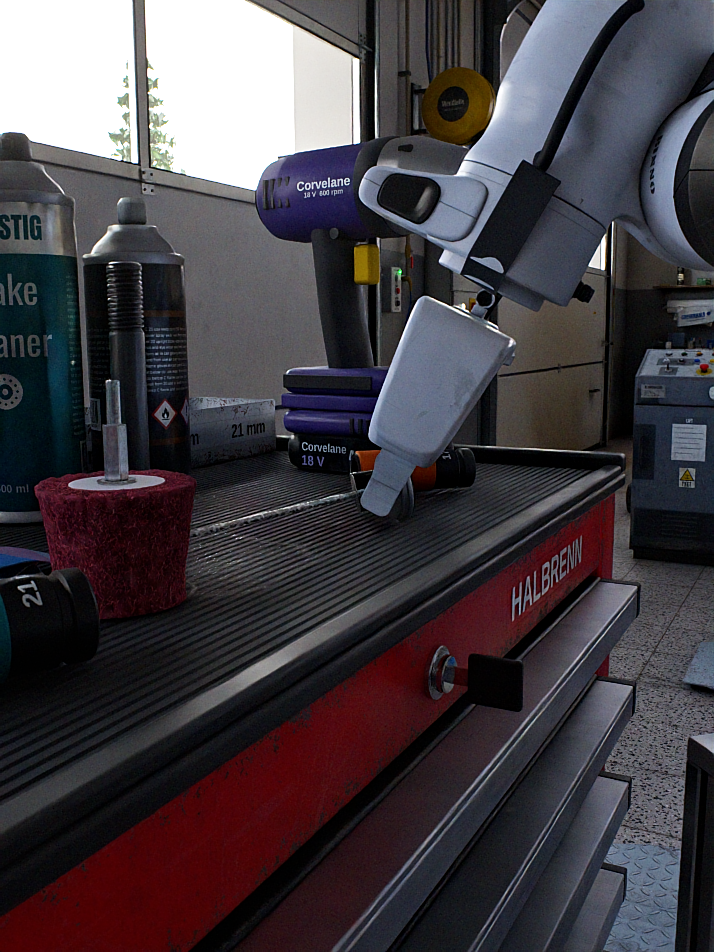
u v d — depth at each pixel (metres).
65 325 0.552
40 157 2.533
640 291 9.423
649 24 0.449
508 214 0.468
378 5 4.126
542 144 0.467
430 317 0.442
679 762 2.361
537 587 0.578
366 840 0.353
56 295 0.545
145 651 0.335
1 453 0.546
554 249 0.477
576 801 0.568
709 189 0.404
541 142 0.467
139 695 0.294
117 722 0.275
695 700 2.756
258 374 3.548
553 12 0.467
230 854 0.293
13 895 0.204
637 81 0.456
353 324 0.751
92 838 0.226
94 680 0.308
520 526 0.520
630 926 1.655
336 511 0.592
